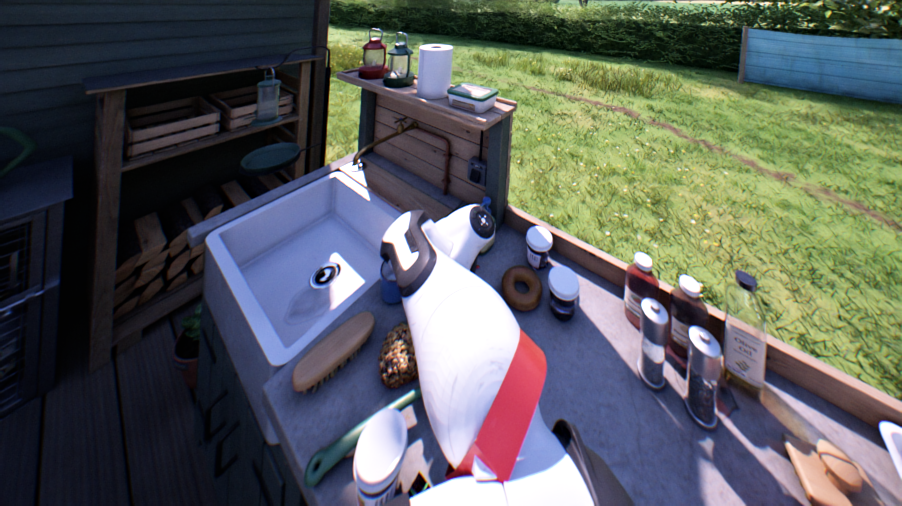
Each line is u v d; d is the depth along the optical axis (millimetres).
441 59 977
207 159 1606
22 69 1135
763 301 1593
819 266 1781
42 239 946
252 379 618
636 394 535
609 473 214
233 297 693
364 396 519
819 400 536
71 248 1251
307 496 425
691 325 586
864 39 5224
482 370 244
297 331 747
